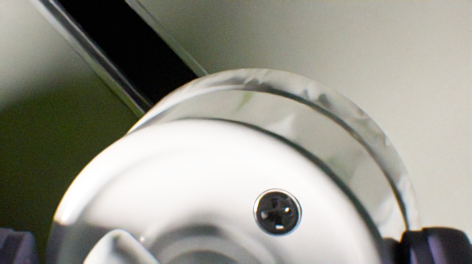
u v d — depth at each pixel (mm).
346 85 438
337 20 442
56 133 473
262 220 155
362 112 187
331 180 150
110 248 146
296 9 447
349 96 437
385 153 180
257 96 172
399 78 432
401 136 430
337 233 153
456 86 426
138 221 161
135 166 158
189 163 157
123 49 1220
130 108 464
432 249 152
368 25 438
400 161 186
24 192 475
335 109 179
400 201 176
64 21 488
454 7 429
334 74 440
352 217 149
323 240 154
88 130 469
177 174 157
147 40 1213
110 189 161
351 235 150
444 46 429
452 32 428
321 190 149
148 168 158
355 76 437
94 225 163
